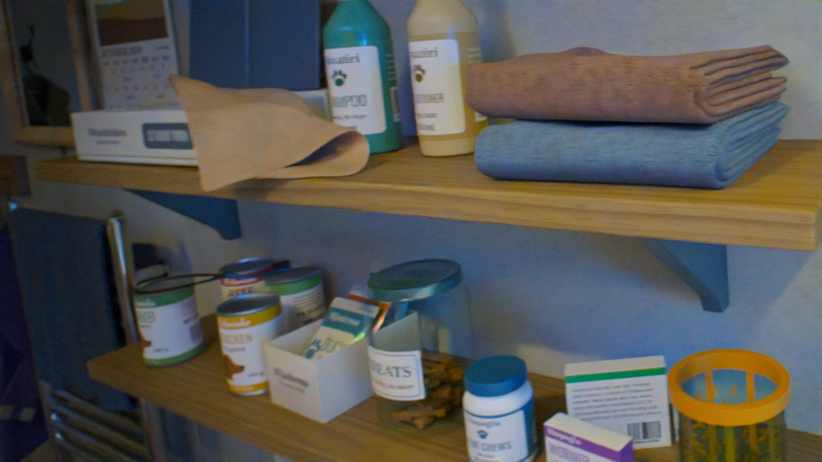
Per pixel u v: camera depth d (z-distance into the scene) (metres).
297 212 1.025
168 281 0.956
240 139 0.641
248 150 0.638
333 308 0.851
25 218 1.284
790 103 0.633
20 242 1.305
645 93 0.441
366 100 0.716
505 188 0.506
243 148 0.637
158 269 1.225
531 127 0.504
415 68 0.671
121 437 1.229
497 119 0.807
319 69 0.829
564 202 0.468
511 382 0.630
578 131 0.486
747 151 0.496
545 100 0.485
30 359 1.503
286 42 0.855
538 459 0.654
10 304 1.483
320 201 0.599
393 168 0.632
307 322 0.931
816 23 0.611
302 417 0.761
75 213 1.411
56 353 1.273
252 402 0.802
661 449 0.656
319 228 1.004
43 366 1.327
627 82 0.446
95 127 0.808
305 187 0.607
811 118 0.625
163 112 0.731
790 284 0.657
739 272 0.681
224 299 0.977
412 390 0.688
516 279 0.827
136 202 1.271
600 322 0.774
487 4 0.791
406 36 0.862
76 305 1.210
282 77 0.859
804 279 0.649
